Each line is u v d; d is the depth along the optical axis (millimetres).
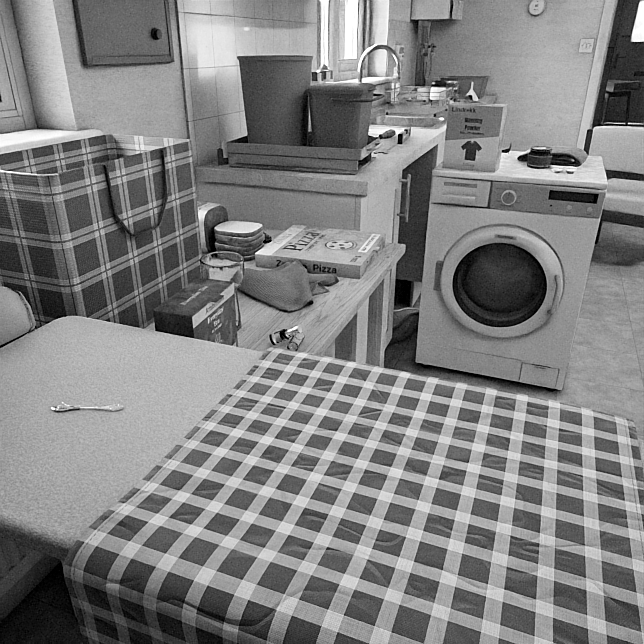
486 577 466
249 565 469
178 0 1674
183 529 506
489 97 4314
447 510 533
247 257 1492
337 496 549
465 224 2182
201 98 1855
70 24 1344
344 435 635
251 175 1805
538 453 608
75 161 1193
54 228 907
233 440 627
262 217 1862
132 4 1501
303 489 558
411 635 414
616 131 3299
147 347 822
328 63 3177
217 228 1507
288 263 1415
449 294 2270
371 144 1853
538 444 622
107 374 755
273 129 1830
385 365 2533
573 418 658
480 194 2113
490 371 2394
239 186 1848
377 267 1463
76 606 505
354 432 640
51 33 1324
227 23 1926
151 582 460
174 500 543
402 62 4001
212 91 1906
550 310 2115
